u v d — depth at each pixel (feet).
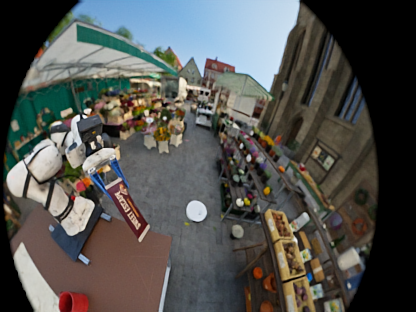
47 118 5.736
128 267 1.168
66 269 0.762
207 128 17.318
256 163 4.962
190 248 4.135
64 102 7.631
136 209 0.879
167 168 7.547
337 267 0.818
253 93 10.829
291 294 1.104
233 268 3.738
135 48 4.939
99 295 0.789
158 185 6.253
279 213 2.587
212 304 2.766
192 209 5.219
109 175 5.989
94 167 0.753
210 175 7.901
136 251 1.349
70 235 1.042
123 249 1.310
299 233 2.388
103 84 13.798
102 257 1.126
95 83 12.025
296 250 1.771
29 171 0.365
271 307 1.984
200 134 14.193
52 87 4.886
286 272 1.436
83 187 3.427
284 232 2.245
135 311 0.827
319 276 1.236
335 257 0.996
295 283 1.302
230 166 5.494
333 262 0.941
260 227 5.250
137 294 0.973
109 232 1.408
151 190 5.884
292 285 1.178
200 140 12.547
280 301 1.189
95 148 0.756
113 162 0.866
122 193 0.796
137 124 11.173
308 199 8.916
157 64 8.789
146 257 1.330
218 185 7.263
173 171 7.437
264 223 2.539
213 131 16.720
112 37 2.858
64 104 7.760
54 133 0.877
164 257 1.389
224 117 12.417
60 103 7.038
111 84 15.841
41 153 0.488
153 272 1.216
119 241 1.369
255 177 4.545
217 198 6.394
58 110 7.065
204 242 4.410
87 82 9.453
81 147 0.687
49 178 0.661
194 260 3.816
